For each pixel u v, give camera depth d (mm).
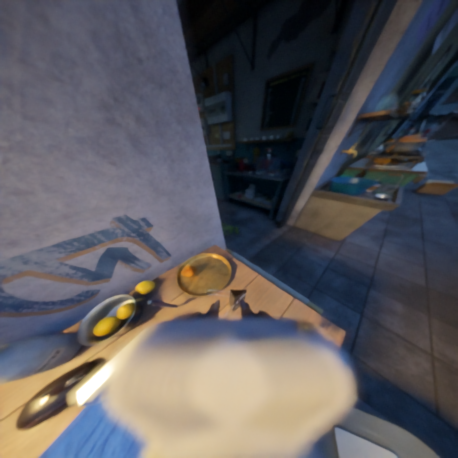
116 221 247
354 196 1009
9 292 209
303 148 1002
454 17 794
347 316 793
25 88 123
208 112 1635
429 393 546
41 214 180
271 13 884
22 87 122
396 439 345
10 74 116
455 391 548
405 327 735
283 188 1718
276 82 1088
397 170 1103
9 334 247
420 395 543
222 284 359
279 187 1348
